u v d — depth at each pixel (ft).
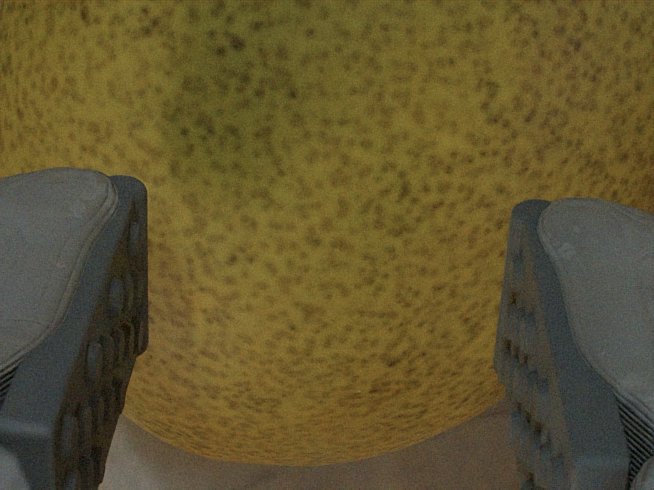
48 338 0.327
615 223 0.375
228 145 0.423
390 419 0.490
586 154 0.441
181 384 0.475
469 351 0.471
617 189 0.458
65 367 0.318
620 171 0.454
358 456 0.521
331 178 0.421
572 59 0.425
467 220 0.434
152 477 0.745
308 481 0.734
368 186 0.422
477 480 0.721
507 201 0.436
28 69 0.445
